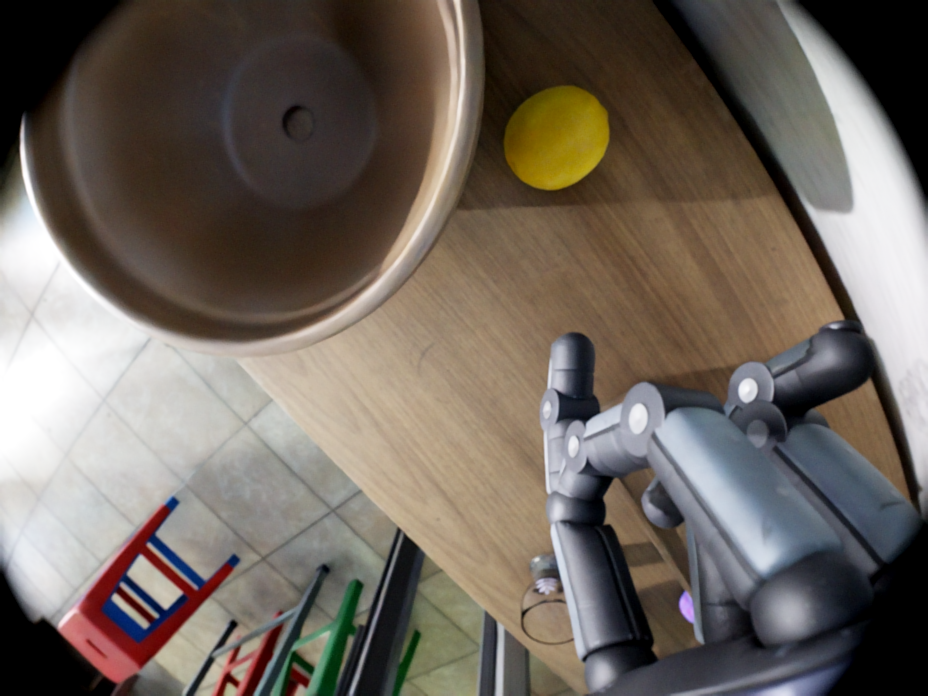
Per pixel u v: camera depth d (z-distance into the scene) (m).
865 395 0.331
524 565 0.428
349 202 0.309
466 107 0.185
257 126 0.307
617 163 0.298
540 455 0.384
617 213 0.310
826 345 0.092
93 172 0.252
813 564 0.056
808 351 0.097
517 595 0.443
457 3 0.171
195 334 0.243
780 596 0.057
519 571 0.432
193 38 0.264
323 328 0.229
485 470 0.395
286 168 0.316
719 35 0.247
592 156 0.256
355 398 0.385
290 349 0.236
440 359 0.363
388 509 0.423
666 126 0.286
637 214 0.308
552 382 0.155
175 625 1.248
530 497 0.400
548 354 0.351
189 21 0.254
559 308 0.338
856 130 0.194
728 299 0.320
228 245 0.302
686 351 0.338
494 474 0.396
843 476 0.083
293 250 0.305
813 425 0.098
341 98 0.295
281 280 0.288
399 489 0.413
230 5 0.256
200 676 1.447
